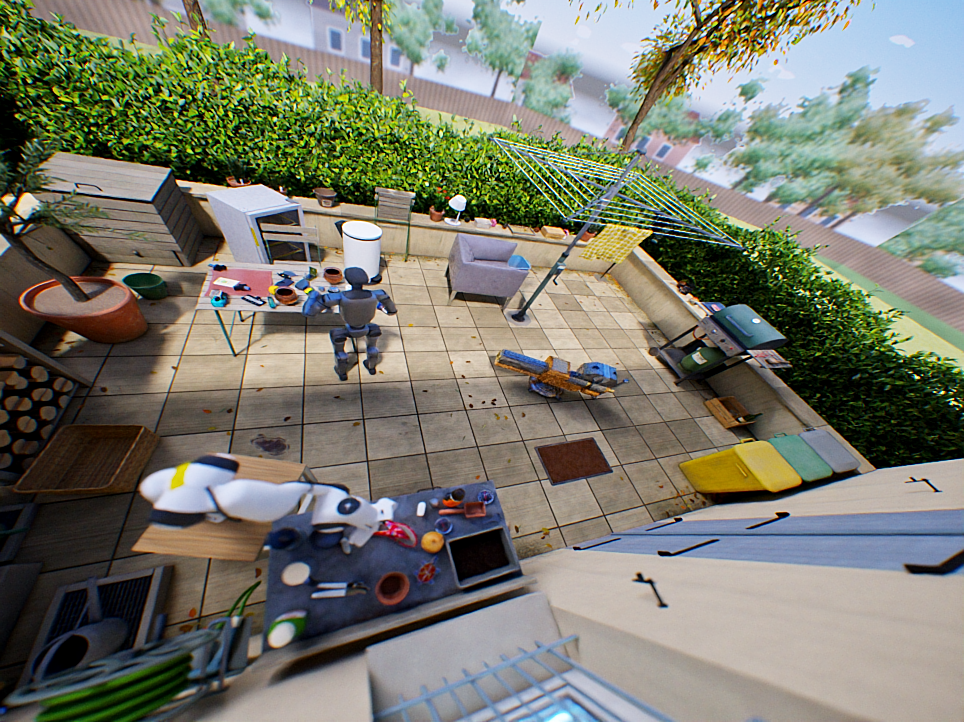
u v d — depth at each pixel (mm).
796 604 764
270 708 790
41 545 1572
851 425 3101
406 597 1186
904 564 807
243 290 2087
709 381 3908
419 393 2734
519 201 4206
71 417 1959
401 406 2606
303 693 834
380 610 1143
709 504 2759
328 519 978
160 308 2622
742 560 1176
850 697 463
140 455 1831
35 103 2496
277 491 853
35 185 1535
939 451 2742
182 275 2908
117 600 1462
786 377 3524
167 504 730
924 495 1568
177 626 1513
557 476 2545
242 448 2093
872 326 3092
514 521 2236
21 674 1259
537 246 4399
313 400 2441
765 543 1324
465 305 3700
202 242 3255
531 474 2508
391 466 2267
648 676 749
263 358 2566
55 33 2304
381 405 2564
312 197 3546
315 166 3361
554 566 1695
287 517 1253
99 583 1469
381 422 2468
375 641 1114
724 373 3748
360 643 1126
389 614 1137
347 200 3768
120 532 1677
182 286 2826
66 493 1691
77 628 1371
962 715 401
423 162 3409
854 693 469
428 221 3727
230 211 2523
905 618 622
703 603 875
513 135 3534
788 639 633
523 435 2727
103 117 2644
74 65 2389
